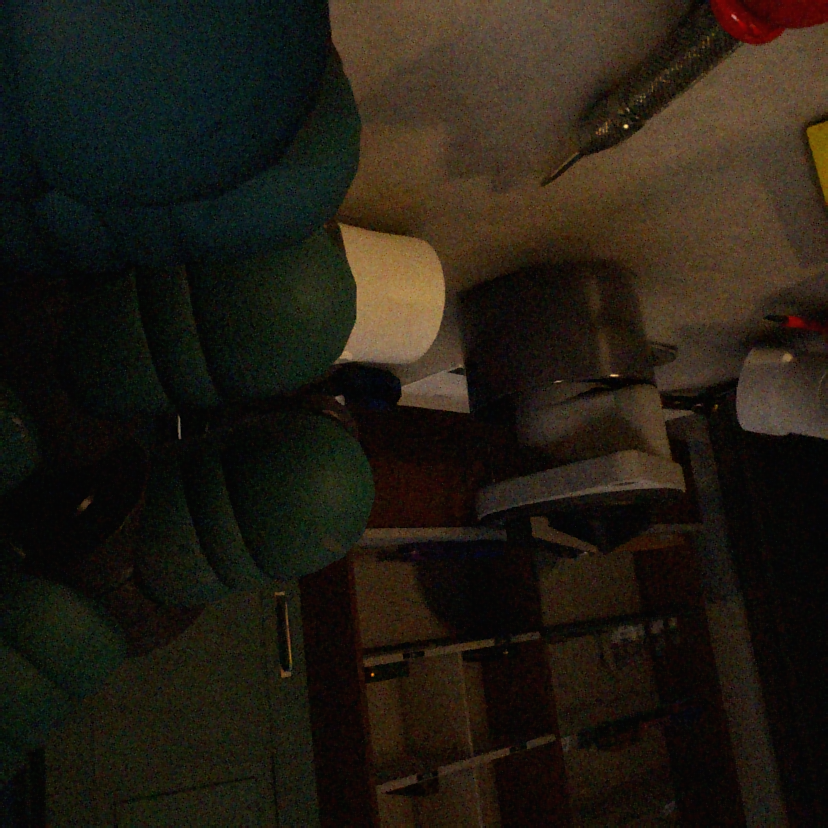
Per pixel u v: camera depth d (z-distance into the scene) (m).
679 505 2.964
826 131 0.290
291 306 0.059
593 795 2.708
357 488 0.070
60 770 1.599
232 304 0.058
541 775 2.326
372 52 0.230
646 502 0.376
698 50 0.217
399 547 2.196
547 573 2.826
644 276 0.416
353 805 1.874
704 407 0.662
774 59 0.254
